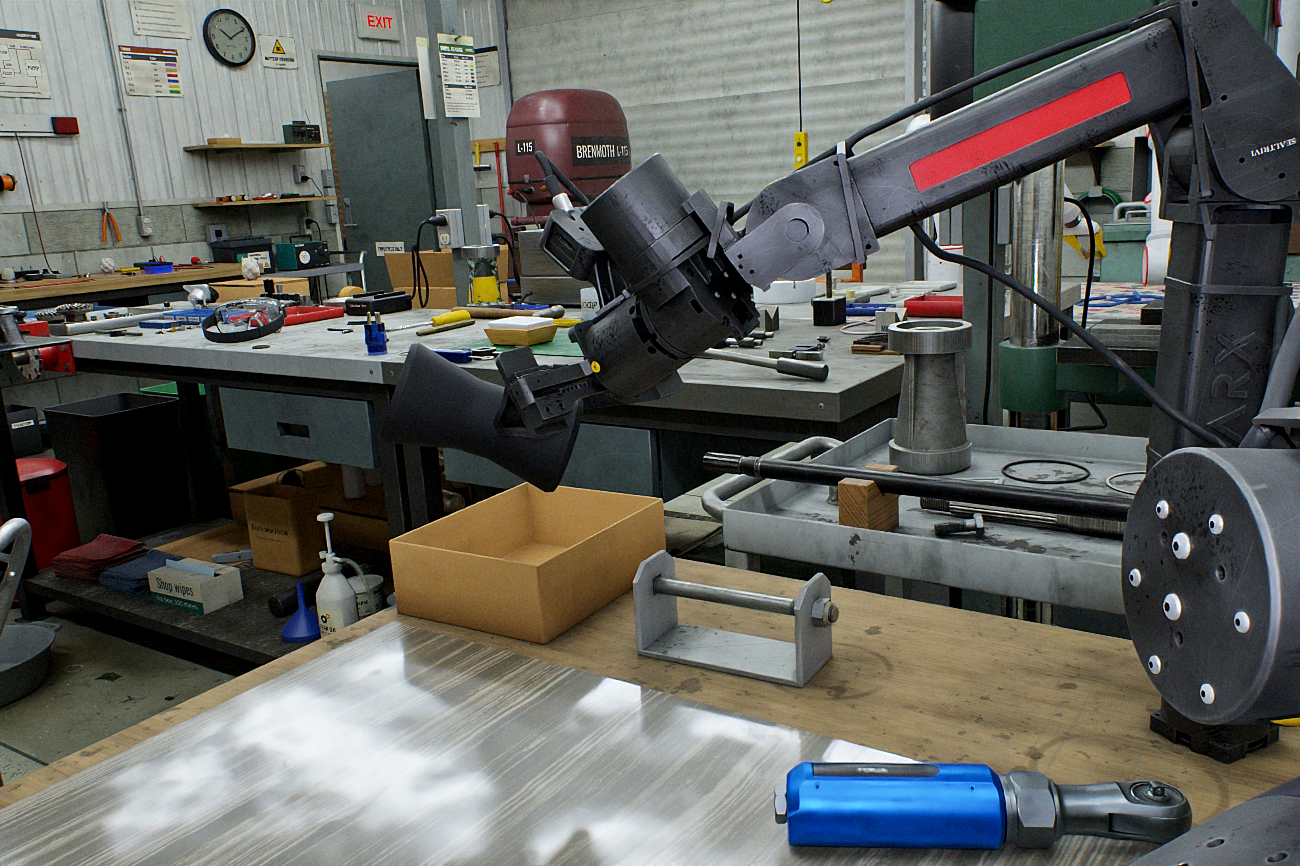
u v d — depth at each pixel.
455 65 2.829
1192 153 0.611
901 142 0.615
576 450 1.941
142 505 3.730
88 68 5.479
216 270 5.447
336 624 2.576
